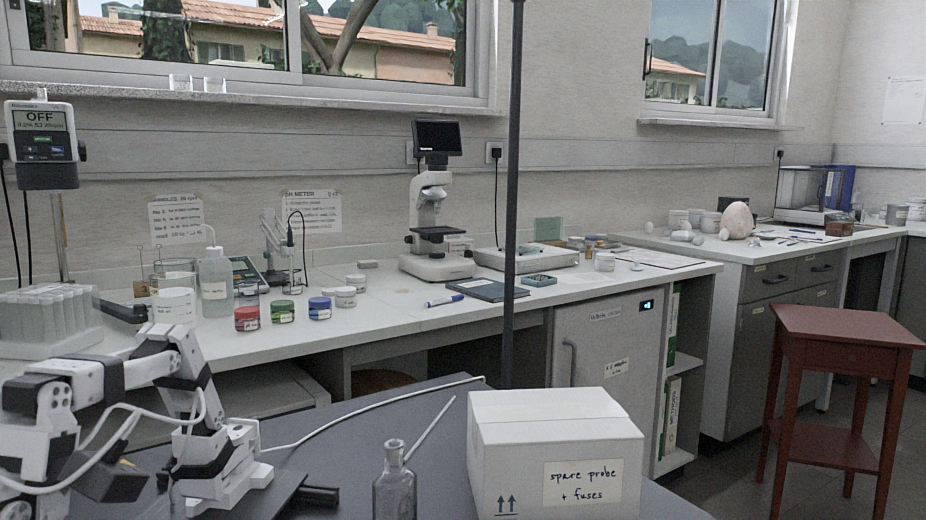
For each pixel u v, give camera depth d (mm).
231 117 1780
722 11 3170
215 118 1754
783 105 3634
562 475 706
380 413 1020
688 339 2274
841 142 3979
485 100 2365
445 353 2184
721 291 2386
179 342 592
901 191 3726
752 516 2120
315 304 1378
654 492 800
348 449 900
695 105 3174
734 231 2659
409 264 1854
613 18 2639
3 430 439
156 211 1704
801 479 2362
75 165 1210
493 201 2420
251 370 1481
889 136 3749
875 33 3754
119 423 1196
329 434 945
